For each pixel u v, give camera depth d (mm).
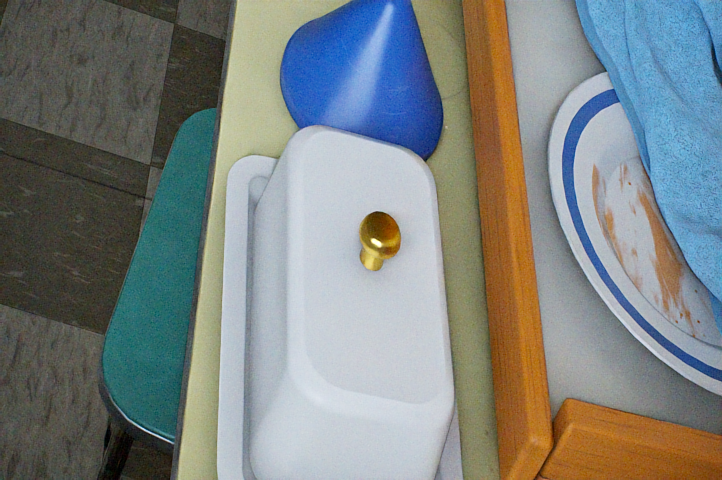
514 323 588
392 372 534
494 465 606
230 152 663
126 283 973
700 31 751
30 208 1573
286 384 523
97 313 1520
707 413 631
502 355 597
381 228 553
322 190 580
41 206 1581
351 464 537
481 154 680
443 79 757
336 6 761
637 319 624
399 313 554
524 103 720
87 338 1494
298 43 705
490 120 674
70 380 1453
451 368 549
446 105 744
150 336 953
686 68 745
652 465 557
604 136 703
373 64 673
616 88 724
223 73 710
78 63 1743
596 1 747
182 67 1811
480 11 726
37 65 1714
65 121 1675
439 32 782
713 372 622
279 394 528
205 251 620
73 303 1515
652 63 719
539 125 714
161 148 1708
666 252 681
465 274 671
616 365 628
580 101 707
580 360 621
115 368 925
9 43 1719
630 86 729
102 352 931
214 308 601
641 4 733
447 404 537
